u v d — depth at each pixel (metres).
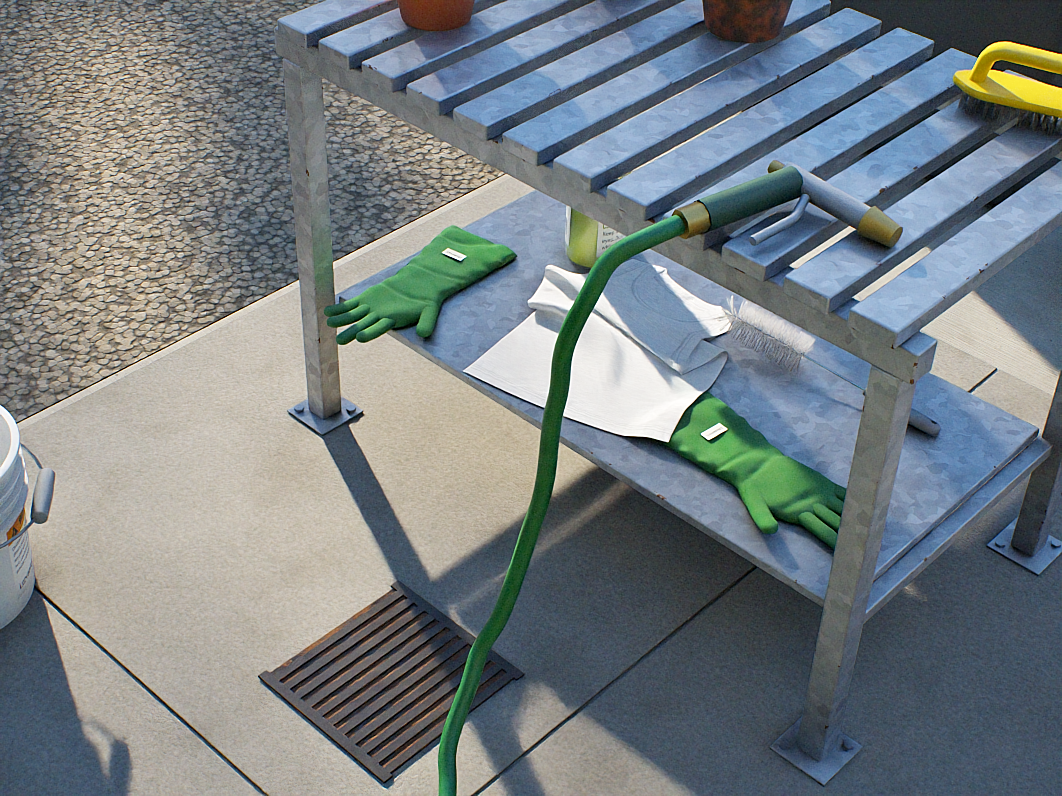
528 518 1.799
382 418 2.407
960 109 1.873
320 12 2.023
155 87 3.193
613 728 1.961
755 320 2.194
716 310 2.278
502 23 2.014
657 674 2.030
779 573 1.881
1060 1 2.616
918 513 1.963
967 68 1.954
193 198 2.879
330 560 2.171
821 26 2.032
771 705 1.996
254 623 2.078
